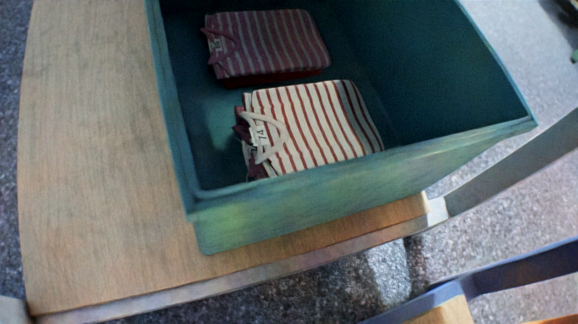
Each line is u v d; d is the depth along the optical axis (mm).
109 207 478
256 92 520
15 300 365
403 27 550
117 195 488
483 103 439
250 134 518
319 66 618
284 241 517
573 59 1335
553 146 398
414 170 395
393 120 636
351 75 669
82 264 437
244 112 505
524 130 369
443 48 483
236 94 594
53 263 426
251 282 502
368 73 674
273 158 485
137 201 491
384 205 577
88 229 458
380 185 409
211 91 586
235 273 502
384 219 567
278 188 264
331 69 664
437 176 498
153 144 532
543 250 444
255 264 494
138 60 588
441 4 461
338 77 660
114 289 435
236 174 536
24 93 513
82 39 581
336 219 549
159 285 452
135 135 531
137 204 490
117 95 551
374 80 661
